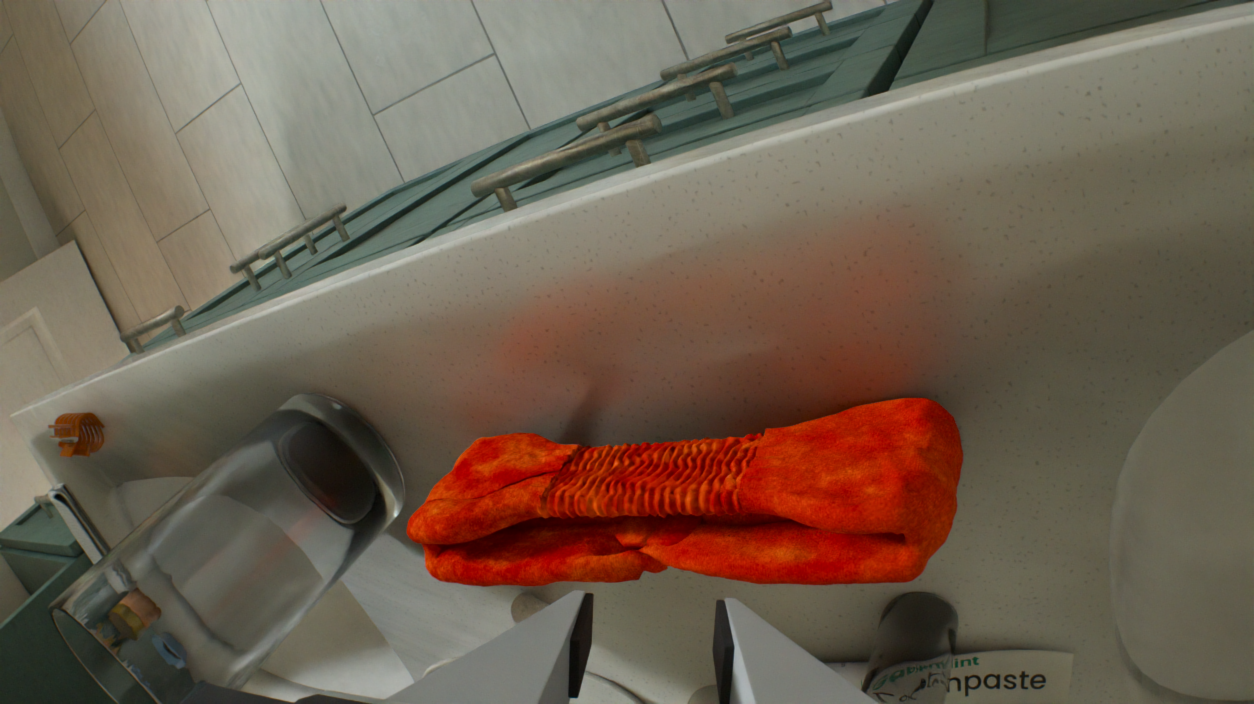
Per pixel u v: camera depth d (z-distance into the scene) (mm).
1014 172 272
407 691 114
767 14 1125
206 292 1941
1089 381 295
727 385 363
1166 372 279
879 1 1055
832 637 414
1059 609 350
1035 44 400
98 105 1800
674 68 761
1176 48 226
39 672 743
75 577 824
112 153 1860
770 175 310
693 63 751
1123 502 431
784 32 704
